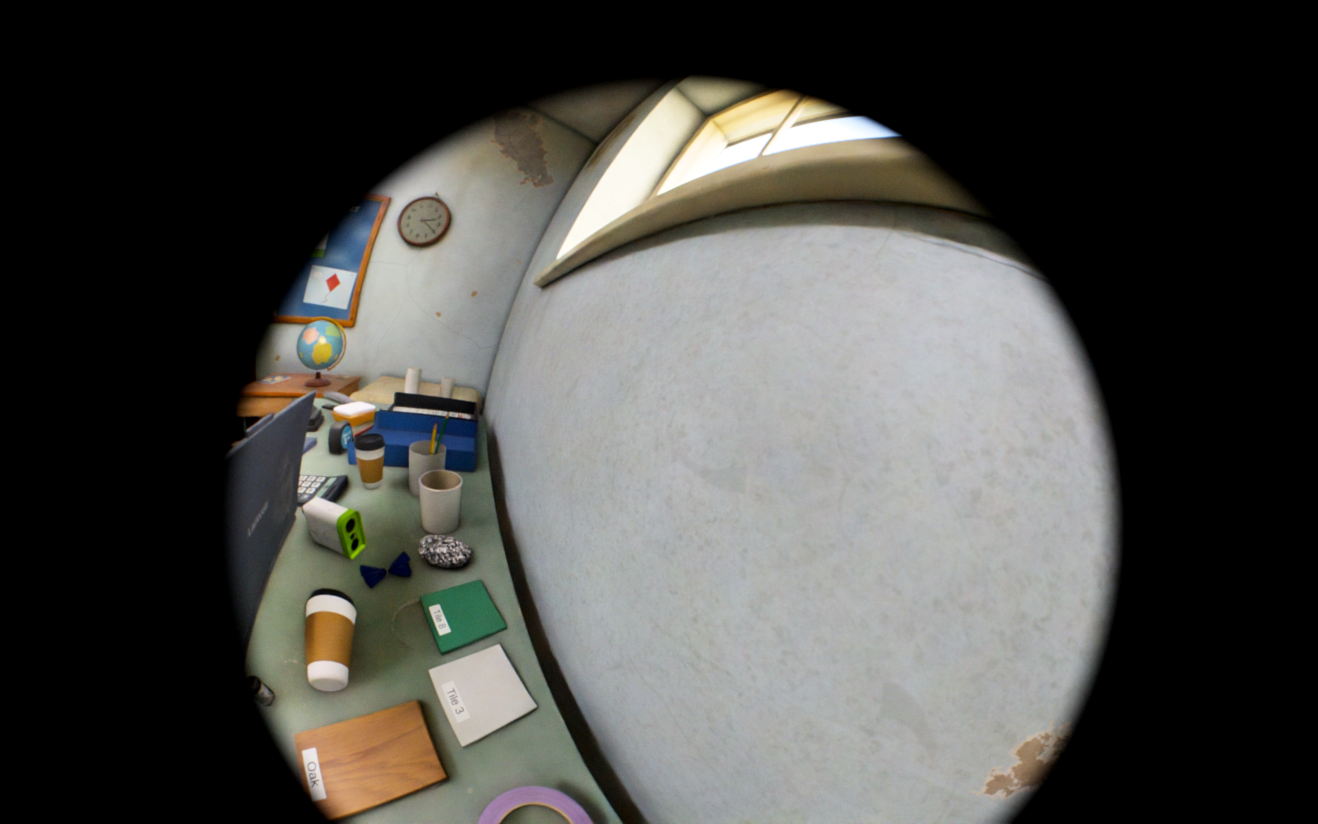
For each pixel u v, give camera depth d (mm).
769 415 134
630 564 222
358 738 108
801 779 109
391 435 509
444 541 334
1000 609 57
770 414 133
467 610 304
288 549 166
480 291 1018
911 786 66
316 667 106
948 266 53
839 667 106
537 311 573
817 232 95
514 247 943
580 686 309
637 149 353
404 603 258
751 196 106
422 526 373
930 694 73
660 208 153
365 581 232
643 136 319
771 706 129
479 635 286
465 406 837
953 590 72
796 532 125
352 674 151
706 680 164
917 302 70
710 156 430
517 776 182
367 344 765
